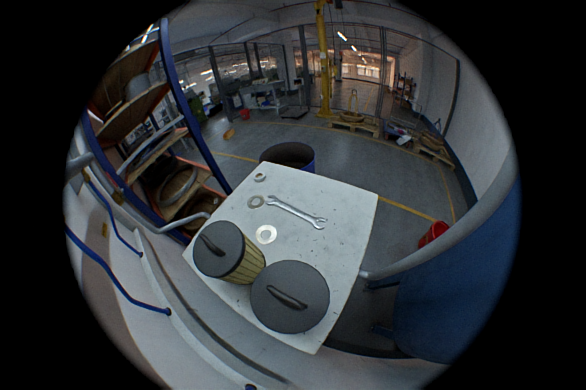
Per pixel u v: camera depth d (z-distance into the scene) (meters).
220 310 0.391
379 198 1.323
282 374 0.161
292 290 0.164
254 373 0.115
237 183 1.697
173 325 0.145
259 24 2.275
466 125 0.839
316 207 0.410
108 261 0.094
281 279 0.175
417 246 0.938
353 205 0.399
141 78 0.205
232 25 2.012
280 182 0.491
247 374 0.105
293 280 0.172
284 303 0.154
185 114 0.557
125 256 0.177
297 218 0.394
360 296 0.810
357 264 0.295
